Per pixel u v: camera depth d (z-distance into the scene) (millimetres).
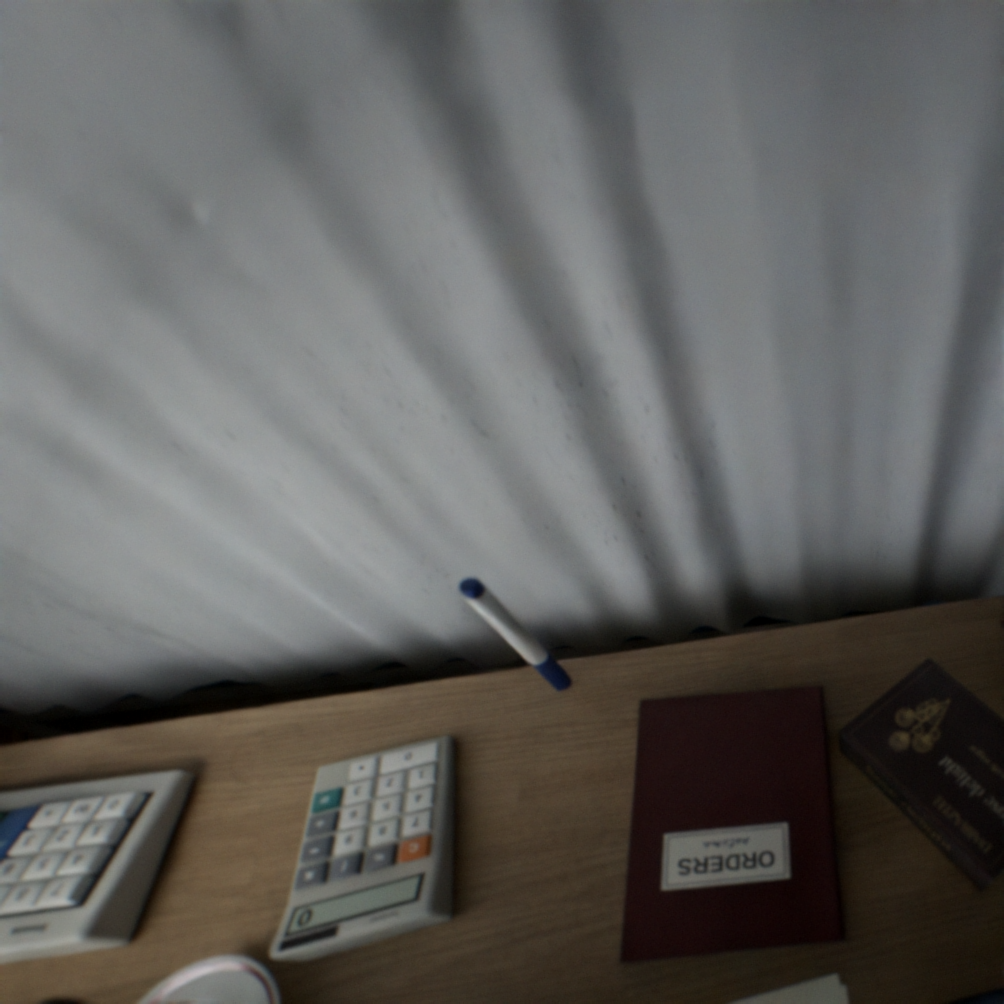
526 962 392
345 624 602
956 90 292
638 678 495
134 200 287
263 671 632
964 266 363
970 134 306
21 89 250
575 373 394
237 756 462
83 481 414
